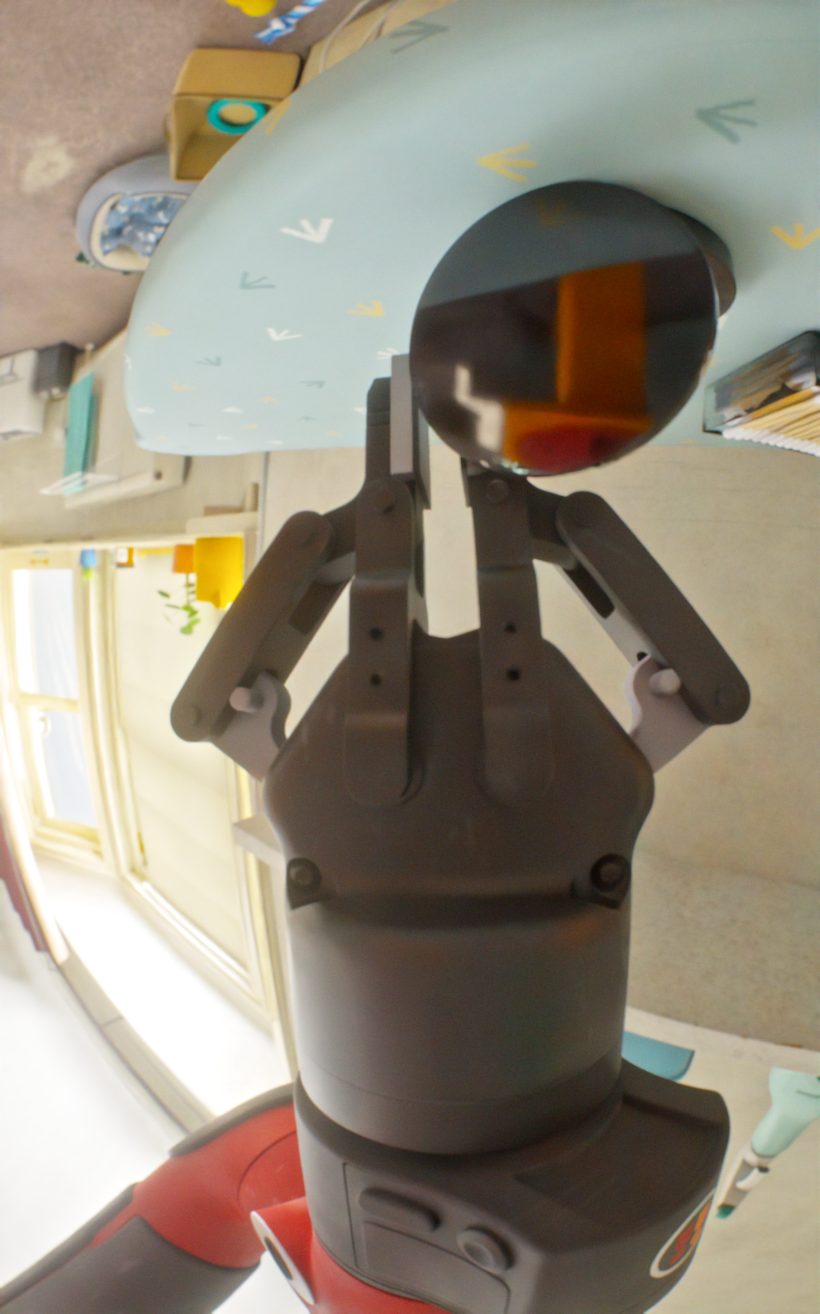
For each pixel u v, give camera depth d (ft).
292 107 0.261
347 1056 0.248
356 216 0.363
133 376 0.743
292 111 0.261
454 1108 0.223
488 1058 0.230
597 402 0.304
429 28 0.183
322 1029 0.263
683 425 0.948
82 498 5.741
